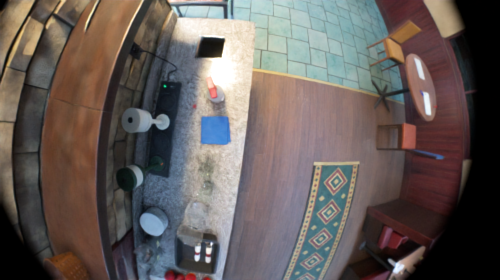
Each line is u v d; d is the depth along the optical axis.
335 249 1.232
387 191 1.353
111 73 0.194
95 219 0.149
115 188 0.463
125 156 0.547
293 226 1.356
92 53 0.202
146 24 0.581
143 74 0.631
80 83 0.192
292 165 1.500
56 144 0.171
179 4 0.956
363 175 1.434
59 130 0.176
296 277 1.166
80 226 0.143
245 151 1.538
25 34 0.111
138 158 0.599
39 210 0.141
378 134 1.527
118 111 0.494
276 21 1.830
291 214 1.389
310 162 1.499
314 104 1.618
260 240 1.332
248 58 0.748
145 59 0.626
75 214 0.147
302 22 1.835
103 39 0.207
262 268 1.237
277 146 1.542
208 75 0.733
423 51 1.145
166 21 0.749
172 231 0.589
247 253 1.296
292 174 1.481
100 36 0.209
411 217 0.766
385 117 1.568
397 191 1.333
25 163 0.135
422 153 0.775
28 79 0.145
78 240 0.135
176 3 0.935
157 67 0.698
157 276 0.514
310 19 1.850
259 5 1.887
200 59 0.750
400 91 1.245
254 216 1.399
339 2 1.956
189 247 0.567
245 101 0.708
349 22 1.868
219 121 0.681
